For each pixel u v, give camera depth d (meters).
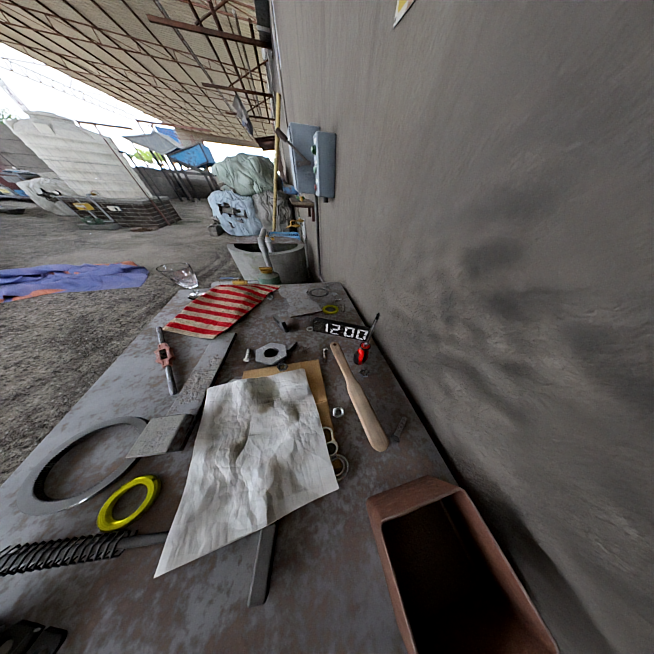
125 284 1.849
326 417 0.310
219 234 3.555
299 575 0.186
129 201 3.266
